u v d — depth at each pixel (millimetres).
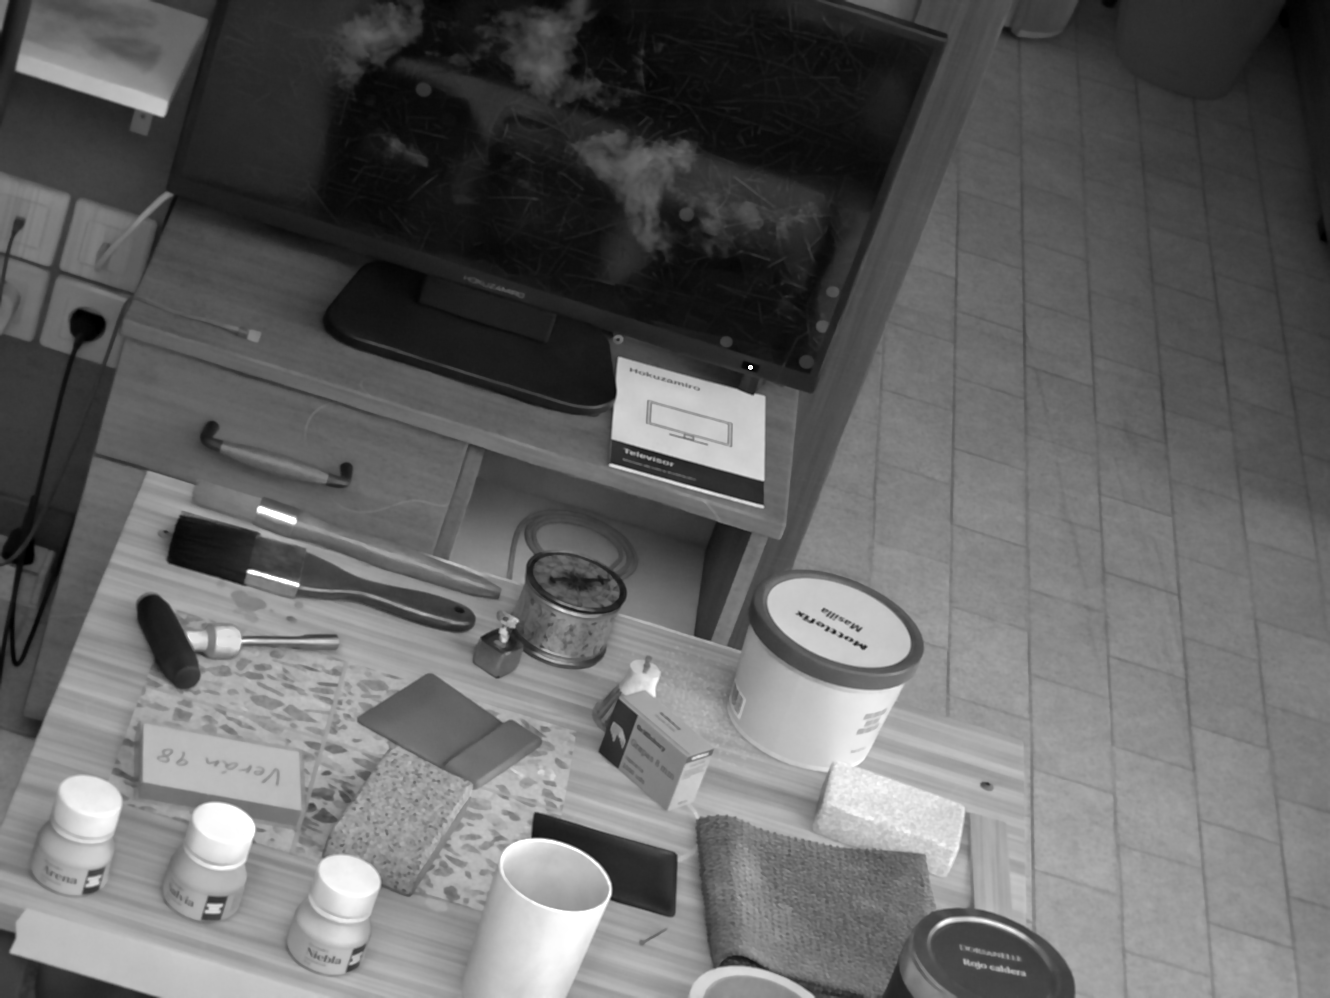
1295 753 4456
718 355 3570
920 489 4728
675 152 3472
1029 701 4371
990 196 5567
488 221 3520
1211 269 5587
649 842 2557
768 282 3529
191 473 3499
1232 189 5875
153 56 3560
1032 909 4008
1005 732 4296
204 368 3445
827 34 3404
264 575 2666
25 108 3732
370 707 2589
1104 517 4816
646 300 3548
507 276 3547
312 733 2542
